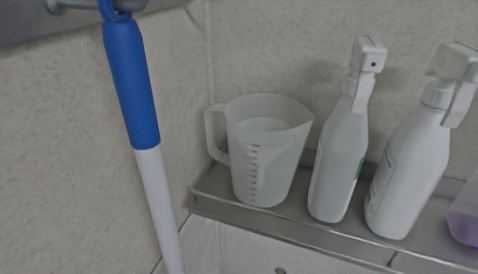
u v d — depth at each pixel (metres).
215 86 0.478
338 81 0.395
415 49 0.338
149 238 0.384
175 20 0.340
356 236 0.324
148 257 0.392
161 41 0.322
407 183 0.306
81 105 0.232
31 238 0.212
